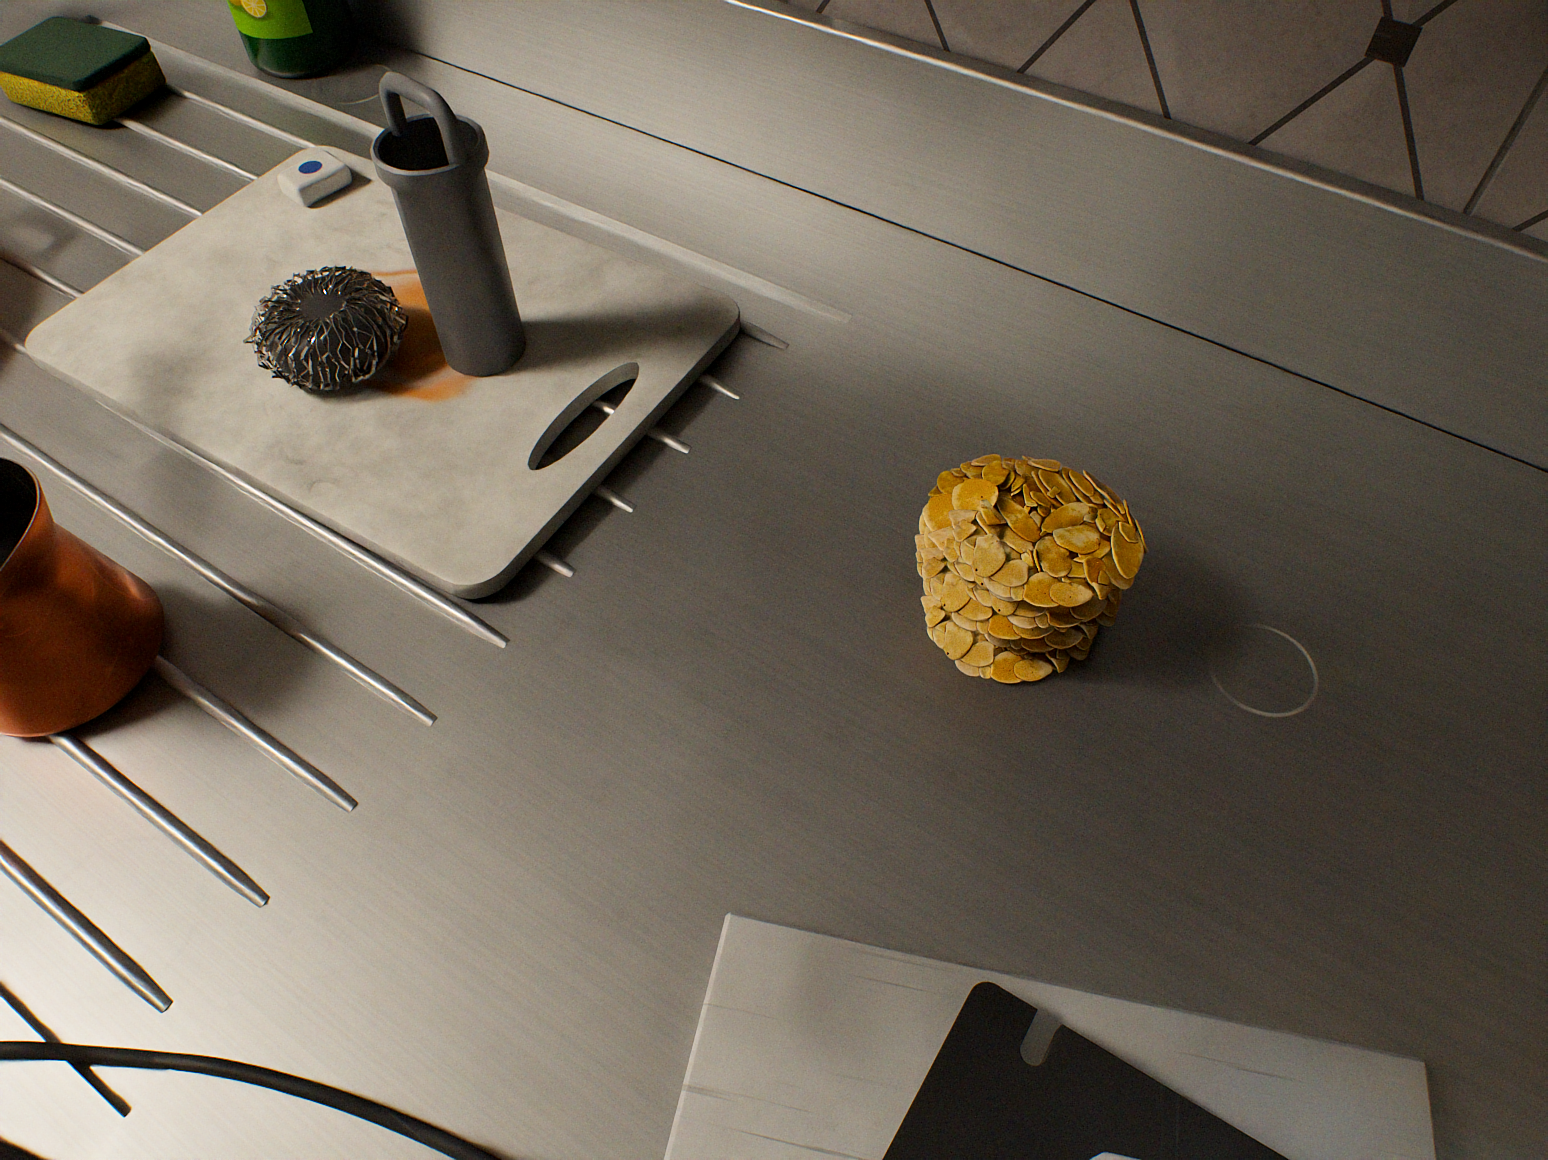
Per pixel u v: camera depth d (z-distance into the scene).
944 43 0.521
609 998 0.344
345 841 0.383
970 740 0.400
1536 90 0.396
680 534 0.461
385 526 0.453
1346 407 0.509
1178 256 0.514
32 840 0.382
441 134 0.413
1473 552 0.455
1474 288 0.446
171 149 0.662
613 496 0.479
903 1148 0.293
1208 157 0.472
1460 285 0.448
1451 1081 0.326
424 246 0.449
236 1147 0.316
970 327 0.544
